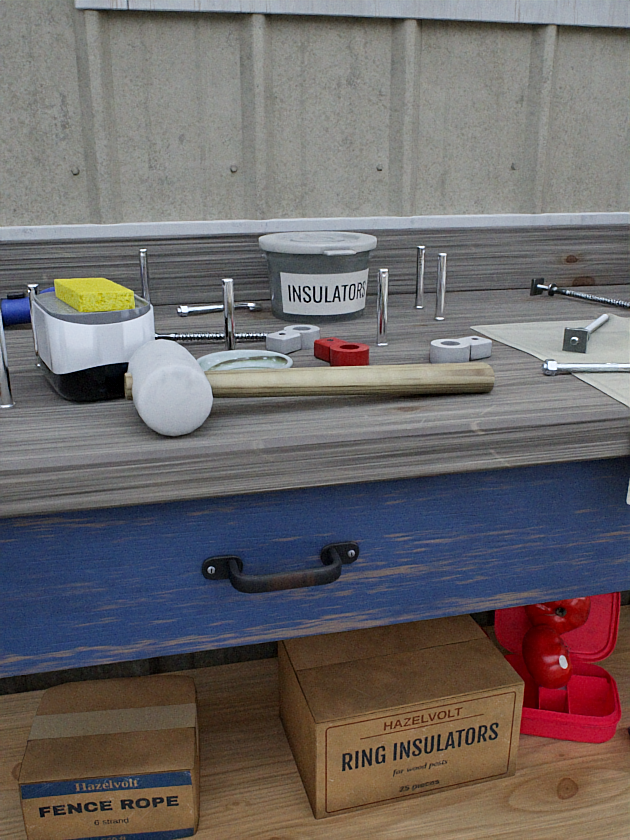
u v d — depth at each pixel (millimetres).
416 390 729
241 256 1179
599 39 1257
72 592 674
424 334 993
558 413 702
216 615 714
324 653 1155
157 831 1028
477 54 1221
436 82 1221
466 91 1236
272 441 640
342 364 836
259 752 1193
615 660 1402
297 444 642
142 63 1118
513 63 1238
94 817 1011
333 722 1025
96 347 712
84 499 615
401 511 724
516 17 1193
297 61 1165
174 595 698
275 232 1184
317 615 739
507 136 1274
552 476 750
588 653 1335
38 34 1074
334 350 837
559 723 1190
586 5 1211
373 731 1047
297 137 1200
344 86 1192
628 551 801
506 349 920
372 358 883
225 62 1143
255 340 965
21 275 1116
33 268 1117
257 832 1052
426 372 729
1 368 704
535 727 1210
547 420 691
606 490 770
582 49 1256
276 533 701
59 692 1140
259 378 683
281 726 1247
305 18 1146
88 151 1132
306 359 879
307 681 1094
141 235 1172
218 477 635
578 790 1117
